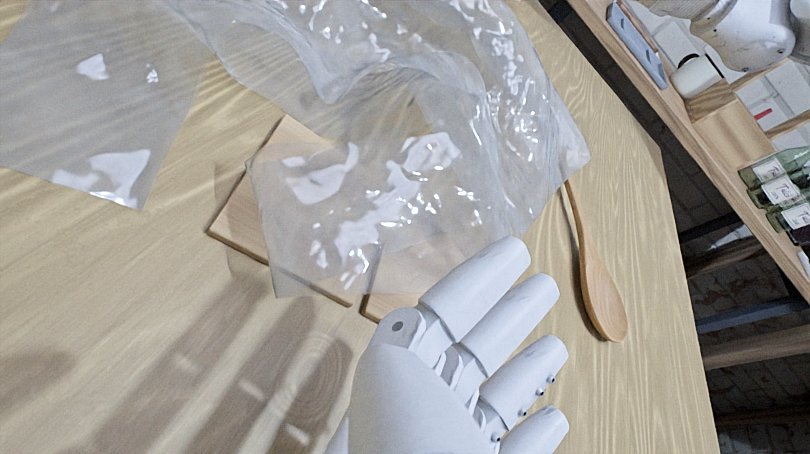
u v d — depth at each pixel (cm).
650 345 34.4
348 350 16.8
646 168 61.0
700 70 97.8
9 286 11.3
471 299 9.2
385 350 5.2
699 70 97.9
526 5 61.2
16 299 11.3
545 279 11.1
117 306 12.6
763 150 88.3
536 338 25.1
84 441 10.8
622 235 42.2
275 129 19.2
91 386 11.4
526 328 10.8
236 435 13.0
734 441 188.3
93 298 12.3
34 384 10.7
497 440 10.8
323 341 16.3
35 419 10.4
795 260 95.0
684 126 85.0
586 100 57.6
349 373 16.4
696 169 139.0
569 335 27.5
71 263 12.4
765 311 104.0
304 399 14.8
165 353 12.8
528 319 10.8
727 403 191.9
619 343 31.3
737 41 54.2
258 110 19.7
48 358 11.1
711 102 91.7
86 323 12.0
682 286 46.5
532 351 11.7
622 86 133.8
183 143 16.5
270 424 13.8
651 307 38.3
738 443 186.5
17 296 11.3
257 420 13.6
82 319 11.9
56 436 10.5
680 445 29.9
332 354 16.3
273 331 15.3
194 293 14.2
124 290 12.9
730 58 56.7
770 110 109.7
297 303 16.4
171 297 13.7
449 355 10.3
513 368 11.5
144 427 11.7
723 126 88.8
